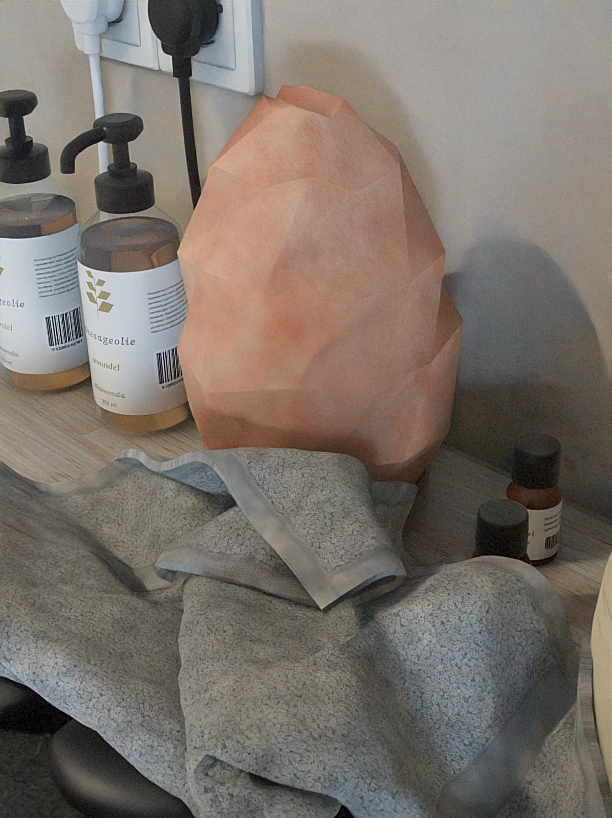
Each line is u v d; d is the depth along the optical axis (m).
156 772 0.420
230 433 0.572
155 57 0.755
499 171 0.606
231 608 0.484
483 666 0.457
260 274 0.524
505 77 0.584
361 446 0.566
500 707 0.457
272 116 0.531
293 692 0.407
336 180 0.526
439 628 0.460
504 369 0.650
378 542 0.494
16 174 0.690
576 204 0.580
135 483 0.608
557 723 0.471
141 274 0.650
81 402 0.734
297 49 0.676
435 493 0.640
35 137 0.901
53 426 0.711
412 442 0.571
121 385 0.680
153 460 0.554
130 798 0.424
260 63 0.698
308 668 0.419
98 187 0.646
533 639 0.471
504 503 0.526
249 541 0.513
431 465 0.663
